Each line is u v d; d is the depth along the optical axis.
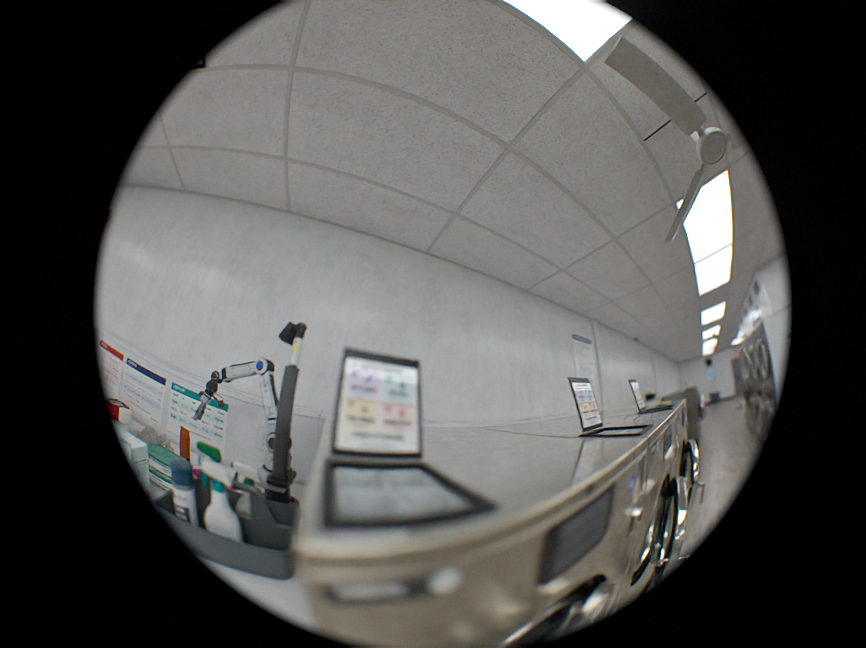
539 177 1.098
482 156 1.027
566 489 0.244
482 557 0.148
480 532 0.162
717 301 1.935
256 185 1.105
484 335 1.866
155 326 0.657
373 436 0.401
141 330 0.572
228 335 0.963
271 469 0.485
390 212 1.454
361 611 0.072
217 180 0.957
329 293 1.378
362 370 0.476
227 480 0.248
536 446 0.604
